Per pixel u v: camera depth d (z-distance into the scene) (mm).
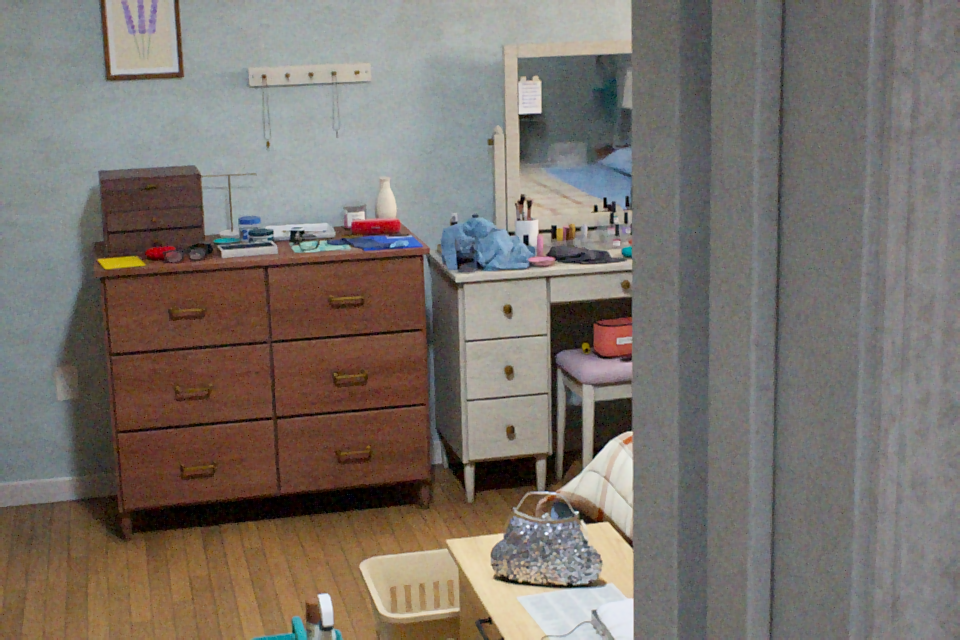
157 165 5047
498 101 5260
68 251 5041
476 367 4962
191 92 5021
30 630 4215
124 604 4368
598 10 5271
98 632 4192
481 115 5257
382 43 5128
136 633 4180
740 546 631
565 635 3019
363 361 4851
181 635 4161
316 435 4868
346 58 5111
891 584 553
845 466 557
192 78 5012
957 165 521
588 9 5262
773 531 625
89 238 5047
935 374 538
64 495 5203
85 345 5120
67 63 4914
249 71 5033
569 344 5510
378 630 3839
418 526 4898
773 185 591
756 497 618
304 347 4798
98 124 4976
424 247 4805
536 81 5178
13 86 4892
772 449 615
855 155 531
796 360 591
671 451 719
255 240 4863
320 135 5147
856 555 557
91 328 5112
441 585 3979
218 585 4482
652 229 708
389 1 5103
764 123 584
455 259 5003
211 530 4909
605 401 5590
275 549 4740
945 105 517
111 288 4623
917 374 538
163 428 4770
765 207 592
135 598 4407
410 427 4934
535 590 3239
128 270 4608
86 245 5050
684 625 739
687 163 689
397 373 4885
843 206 543
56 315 5077
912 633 560
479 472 5384
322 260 4736
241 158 5104
